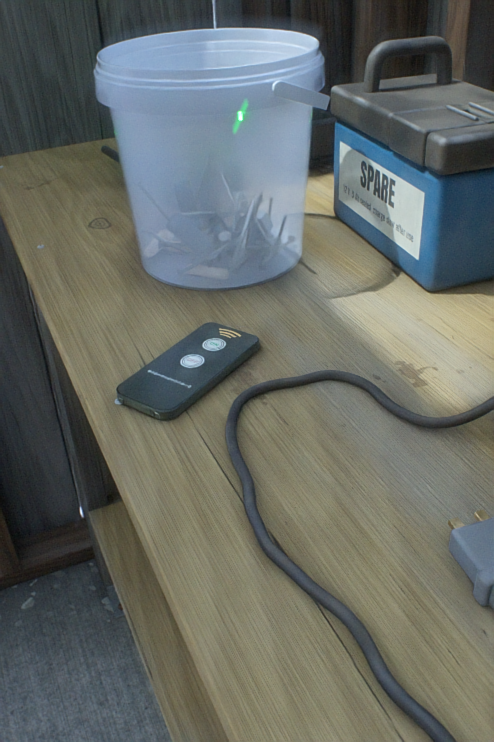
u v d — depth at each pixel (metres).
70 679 1.276
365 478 0.432
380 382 0.513
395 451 0.451
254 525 0.396
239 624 0.350
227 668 0.330
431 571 0.371
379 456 0.448
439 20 0.928
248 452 0.456
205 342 0.551
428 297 0.614
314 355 0.546
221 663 0.332
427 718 0.298
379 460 0.444
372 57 0.652
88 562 1.503
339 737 0.300
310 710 0.311
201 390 0.503
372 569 0.374
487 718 0.304
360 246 0.705
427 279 0.612
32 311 1.275
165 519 0.411
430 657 0.330
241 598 0.363
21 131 1.116
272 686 0.321
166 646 1.040
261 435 0.470
